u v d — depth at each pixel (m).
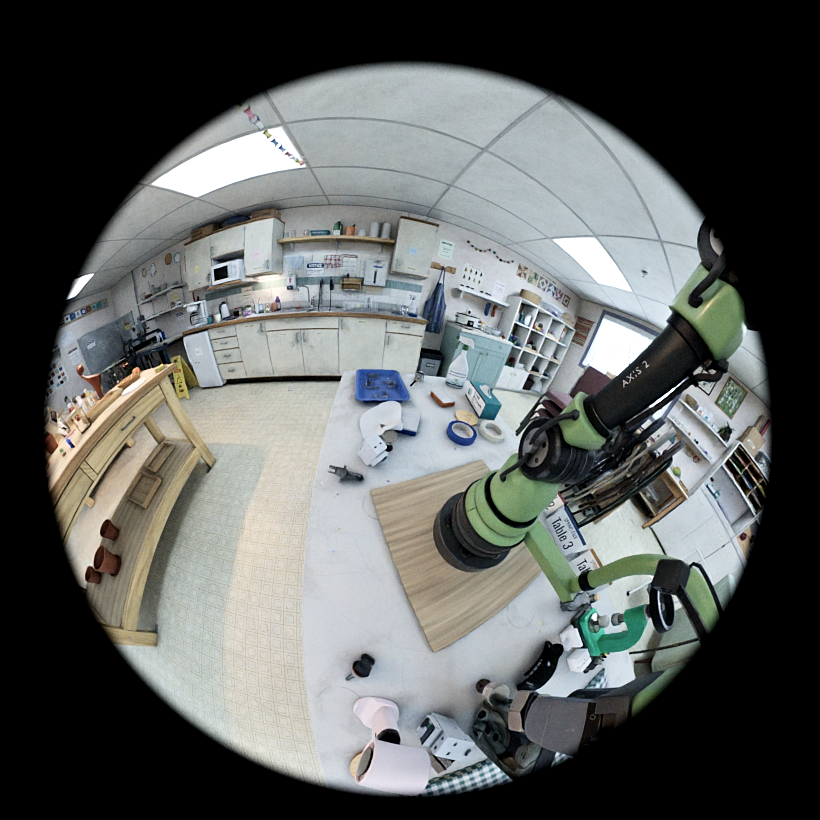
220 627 0.305
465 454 0.566
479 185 0.633
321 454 0.471
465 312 2.369
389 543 0.321
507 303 2.240
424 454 0.539
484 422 0.688
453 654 0.170
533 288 2.112
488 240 1.625
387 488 0.420
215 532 0.667
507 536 0.219
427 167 0.538
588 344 2.275
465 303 2.273
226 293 1.419
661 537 0.751
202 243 0.683
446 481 0.462
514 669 0.131
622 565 0.093
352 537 0.325
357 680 0.120
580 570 0.267
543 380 3.242
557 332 2.412
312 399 1.885
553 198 0.450
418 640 0.190
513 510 0.204
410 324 1.892
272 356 1.783
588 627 0.143
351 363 2.088
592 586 0.119
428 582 0.270
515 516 0.205
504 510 0.215
